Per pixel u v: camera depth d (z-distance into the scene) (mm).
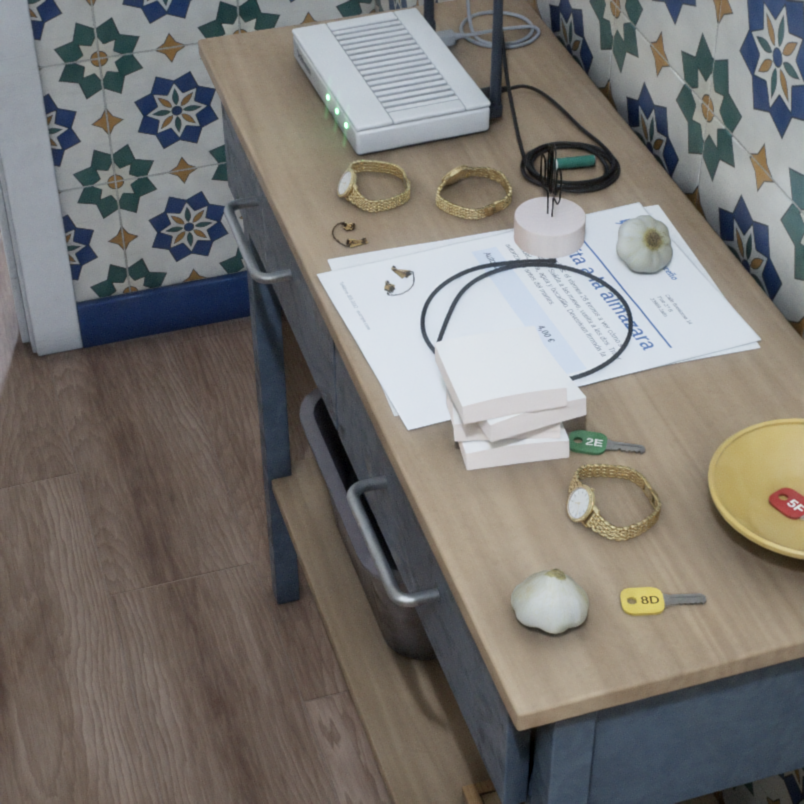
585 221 1428
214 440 2468
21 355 2623
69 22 2308
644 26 1551
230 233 2601
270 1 2381
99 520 2342
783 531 1169
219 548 2299
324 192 1508
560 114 1608
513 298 1383
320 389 1525
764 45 1338
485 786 1703
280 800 1980
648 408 1278
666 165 1567
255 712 2081
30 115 2364
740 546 1165
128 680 2122
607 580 1141
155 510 2356
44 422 2501
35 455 2446
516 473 1223
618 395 1290
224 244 2610
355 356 1328
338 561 1970
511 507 1196
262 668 2135
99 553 2293
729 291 1391
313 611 2209
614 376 1305
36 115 2367
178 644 2167
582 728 1100
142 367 2599
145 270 2594
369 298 1384
